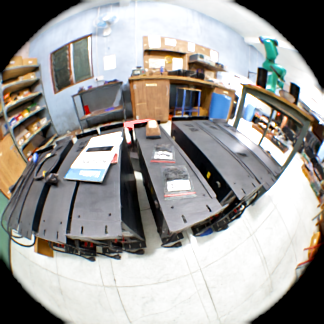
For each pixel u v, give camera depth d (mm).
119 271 370
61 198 210
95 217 187
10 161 404
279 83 322
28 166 315
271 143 1541
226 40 867
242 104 562
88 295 178
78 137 463
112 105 1852
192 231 539
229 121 2180
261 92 351
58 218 166
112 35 730
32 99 808
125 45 997
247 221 537
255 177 252
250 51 899
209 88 1521
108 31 604
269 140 1636
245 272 259
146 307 192
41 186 229
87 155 323
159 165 304
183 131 469
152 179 267
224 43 964
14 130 532
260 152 367
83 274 294
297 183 636
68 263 314
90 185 250
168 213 201
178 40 1039
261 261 262
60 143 460
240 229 509
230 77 1751
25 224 107
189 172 283
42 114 1235
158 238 540
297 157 1214
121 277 341
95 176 253
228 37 762
